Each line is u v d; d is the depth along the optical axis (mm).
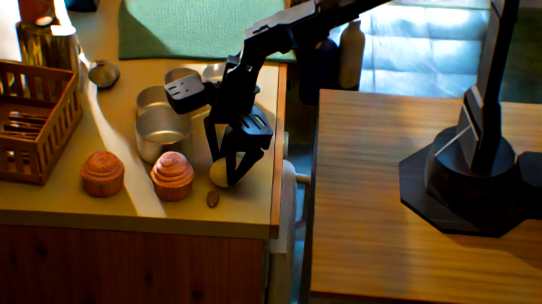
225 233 1336
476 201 1427
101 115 1485
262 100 1532
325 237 1404
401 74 3127
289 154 2799
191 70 1535
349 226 1423
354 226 1424
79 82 1512
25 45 1471
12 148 1317
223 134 1463
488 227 1422
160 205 1339
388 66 3159
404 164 1522
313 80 2914
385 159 1543
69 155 1411
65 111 1406
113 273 1402
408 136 1590
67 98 1397
